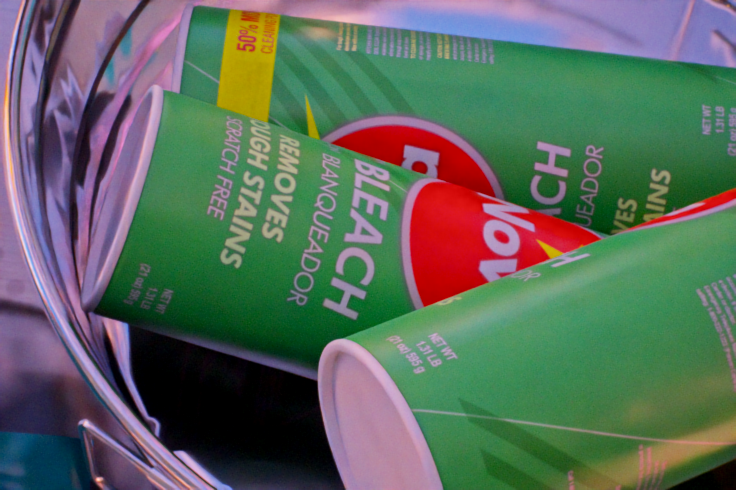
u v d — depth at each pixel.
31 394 0.579
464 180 0.559
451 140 0.556
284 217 0.501
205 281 0.499
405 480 0.454
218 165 0.499
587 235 0.540
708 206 0.488
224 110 0.519
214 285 0.500
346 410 0.478
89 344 0.512
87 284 0.537
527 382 0.442
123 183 0.546
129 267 0.496
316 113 0.554
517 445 0.438
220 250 0.497
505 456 0.437
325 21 0.577
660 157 0.560
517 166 0.558
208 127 0.506
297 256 0.501
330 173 0.512
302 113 0.554
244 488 0.569
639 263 0.466
